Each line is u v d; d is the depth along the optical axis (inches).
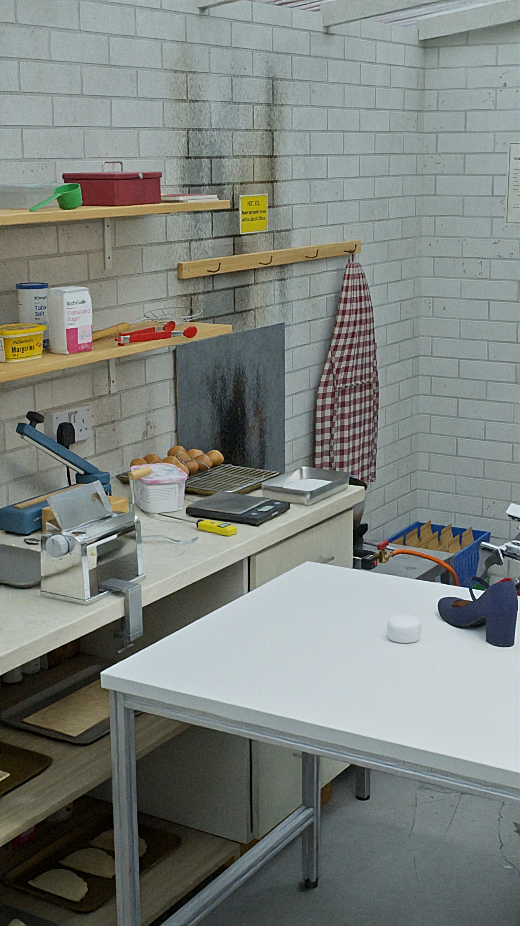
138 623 103.36
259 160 156.63
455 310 196.36
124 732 97.06
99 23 129.35
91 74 129.23
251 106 153.84
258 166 156.60
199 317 149.82
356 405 179.31
